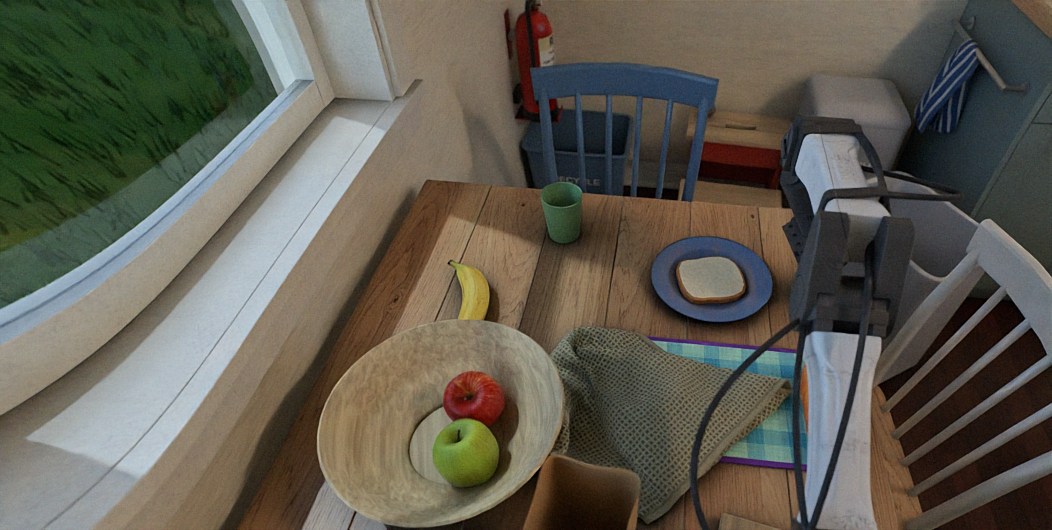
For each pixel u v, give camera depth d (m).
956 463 0.954
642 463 0.716
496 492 0.656
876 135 1.829
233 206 0.827
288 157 0.926
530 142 2.080
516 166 2.004
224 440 0.678
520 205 1.099
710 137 2.018
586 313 0.918
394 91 1.058
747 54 2.003
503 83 1.765
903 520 1.018
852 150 0.650
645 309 0.929
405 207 1.152
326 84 1.026
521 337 0.773
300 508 0.691
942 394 1.025
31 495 0.554
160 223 0.728
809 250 0.557
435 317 0.902
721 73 2.061
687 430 0.744
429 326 0.779
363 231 0.995
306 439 0.753
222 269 0.751
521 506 0.703
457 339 0.791
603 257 1.009
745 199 2.082
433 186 1.128
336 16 0.948
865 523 0.515
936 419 1.692
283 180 0.884
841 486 0.522
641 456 0.721
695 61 2.037
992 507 1.512
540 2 1.680
